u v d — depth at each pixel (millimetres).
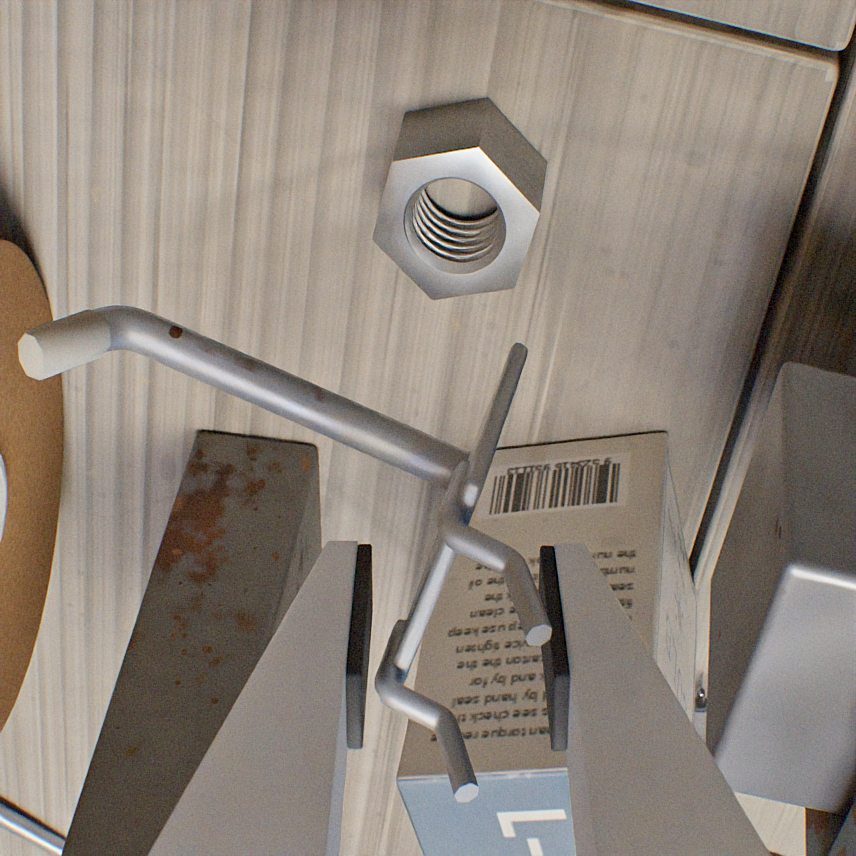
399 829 473
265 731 183
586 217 339
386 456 234
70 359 224
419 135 323
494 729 323
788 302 345
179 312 370
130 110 340
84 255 365
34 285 362
